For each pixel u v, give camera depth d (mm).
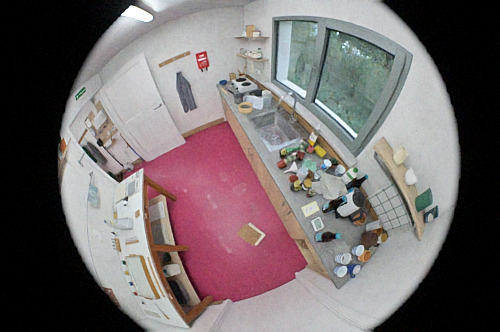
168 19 522
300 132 1206
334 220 750
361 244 585
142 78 996
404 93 261
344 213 701
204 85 1842
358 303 188
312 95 966
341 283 467
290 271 1195
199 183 1893
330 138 925
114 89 731
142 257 538
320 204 824
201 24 925
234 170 2018
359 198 606
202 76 1690
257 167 1528
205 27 1000
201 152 2229
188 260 1231
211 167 2052
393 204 475
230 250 1370
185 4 332
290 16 577
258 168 1498
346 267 495
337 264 566
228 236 1474
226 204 1719
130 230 667
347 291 364
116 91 784
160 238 1117
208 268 1202
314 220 747
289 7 490
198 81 1726
